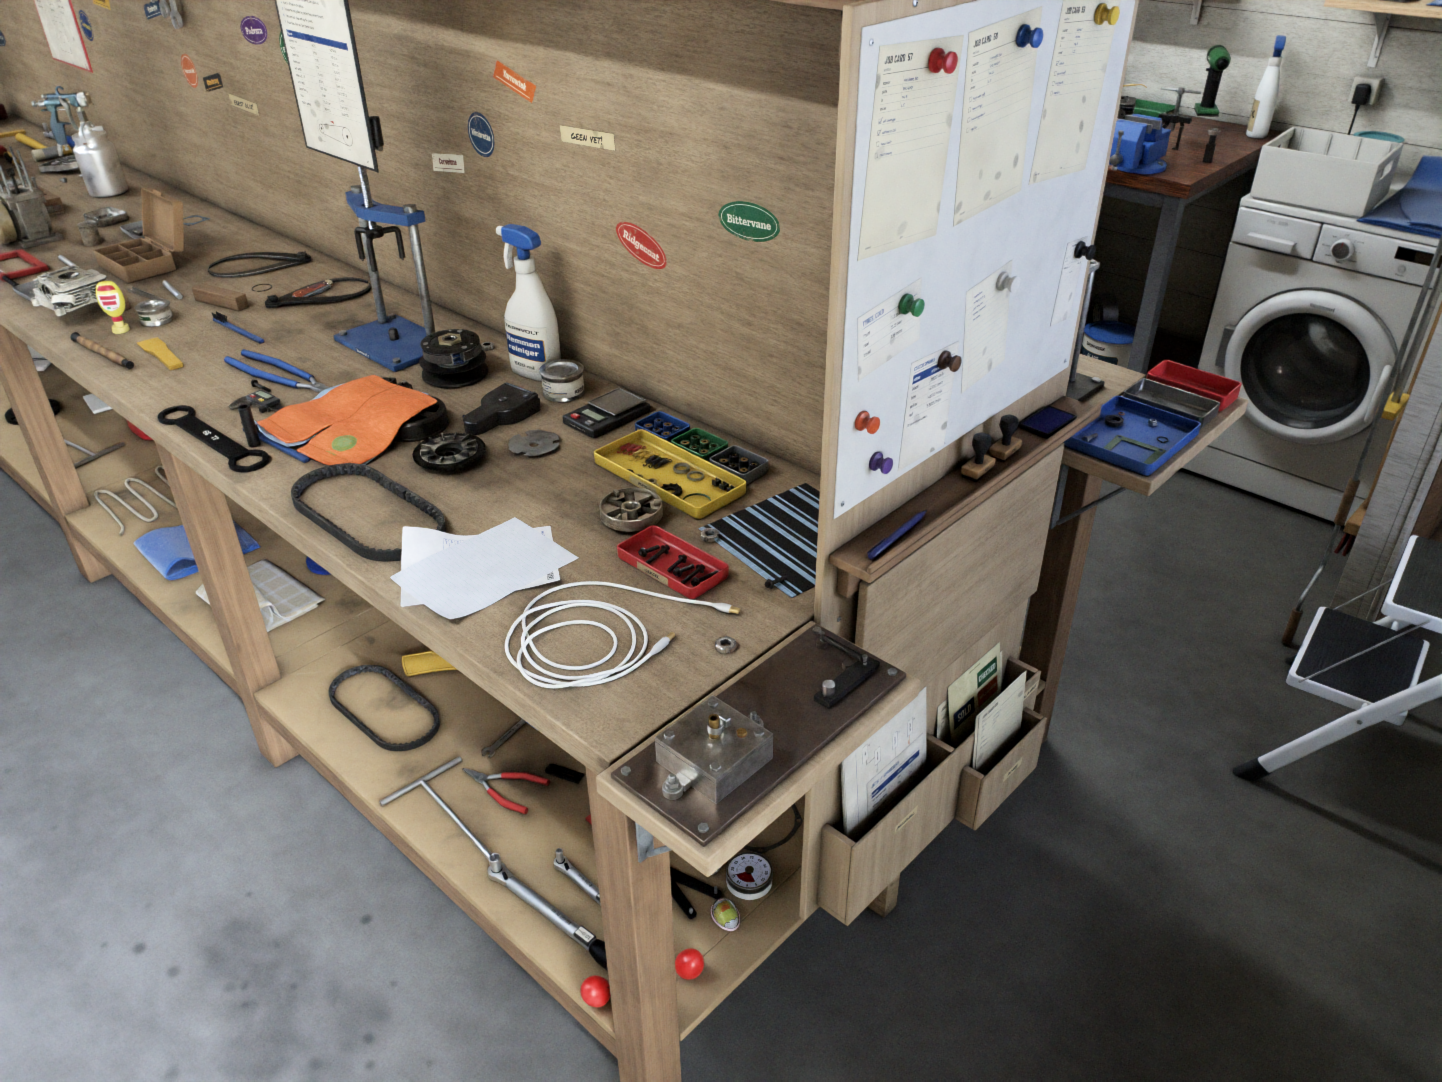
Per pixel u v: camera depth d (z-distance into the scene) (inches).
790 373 65.85
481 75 74.19
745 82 59.02
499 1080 73.18
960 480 59.65
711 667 53.28
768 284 64.05
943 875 86.43
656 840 55.60
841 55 41.31
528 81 71.10
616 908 57.92
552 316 76.65
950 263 51.89
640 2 61.76
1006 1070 73.37
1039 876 86.26
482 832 79.36
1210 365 127.50
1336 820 90.54
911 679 52.42
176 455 73.34
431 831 79.49
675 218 67.08
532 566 60.20
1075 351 75.70
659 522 63.72
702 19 59.24
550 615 56.73
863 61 41.65
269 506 65.58
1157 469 67.98
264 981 79.41
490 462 69.54
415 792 82.57
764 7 56.16
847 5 40.30
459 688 91.99
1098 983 78.58
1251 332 121.01
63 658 109.07
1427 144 122.26
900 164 45.87
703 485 66.82
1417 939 81.26
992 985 78.54
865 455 52.95
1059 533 84.72
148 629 112.67
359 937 82.36
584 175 71.22
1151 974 79.12
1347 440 120.46
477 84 74.90
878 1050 74.62
